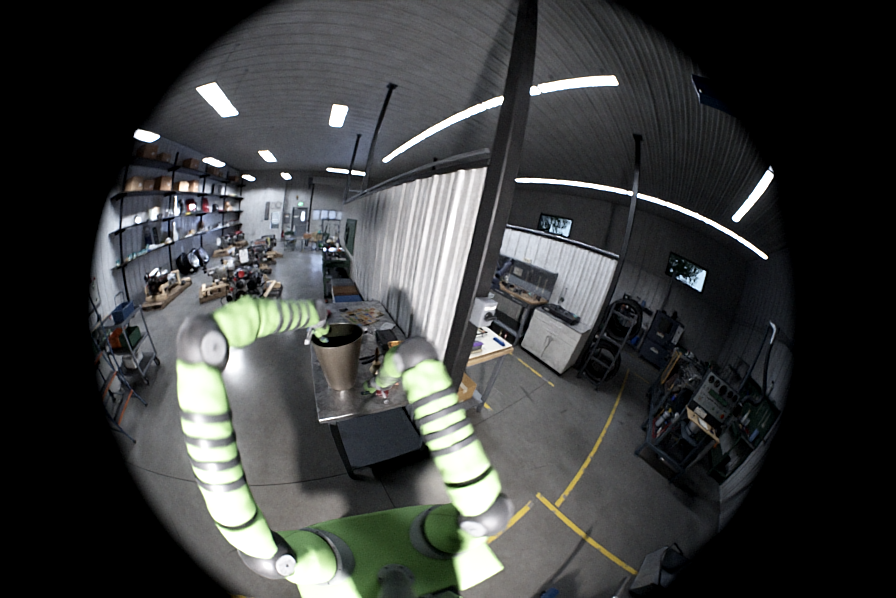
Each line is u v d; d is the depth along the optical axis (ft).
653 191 8.790
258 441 3.312
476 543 0.811
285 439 3.825
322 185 31.166
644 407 7.212
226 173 14.300
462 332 3.204
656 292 13.670
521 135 2.079
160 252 4.999
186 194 6.665
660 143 3.895
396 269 5.506
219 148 7.827
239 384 4.558
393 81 6.497
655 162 5.674
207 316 0.543
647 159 6.015
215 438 0.373
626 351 14.404
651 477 3.196
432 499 3.596
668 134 2.883
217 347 0.533
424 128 13.162
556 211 22.914
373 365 3.586
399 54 4.121
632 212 6.698
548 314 9.891
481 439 5.624
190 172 5.715
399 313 5.492
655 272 13.544
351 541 0.808
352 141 16.317
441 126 11.394
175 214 5.481
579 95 4.515
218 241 15.716
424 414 1.184
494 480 0.988
